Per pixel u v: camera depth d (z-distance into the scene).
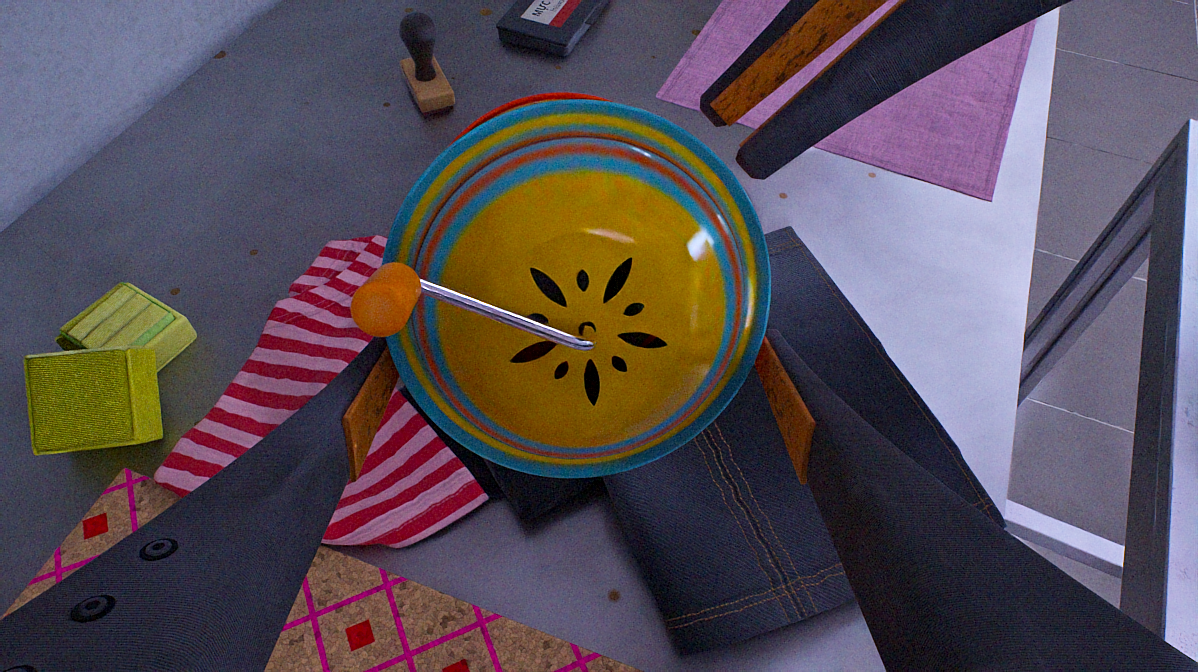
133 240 0.565
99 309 0.489
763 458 0.449
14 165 0.581
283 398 0.479
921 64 0.145
